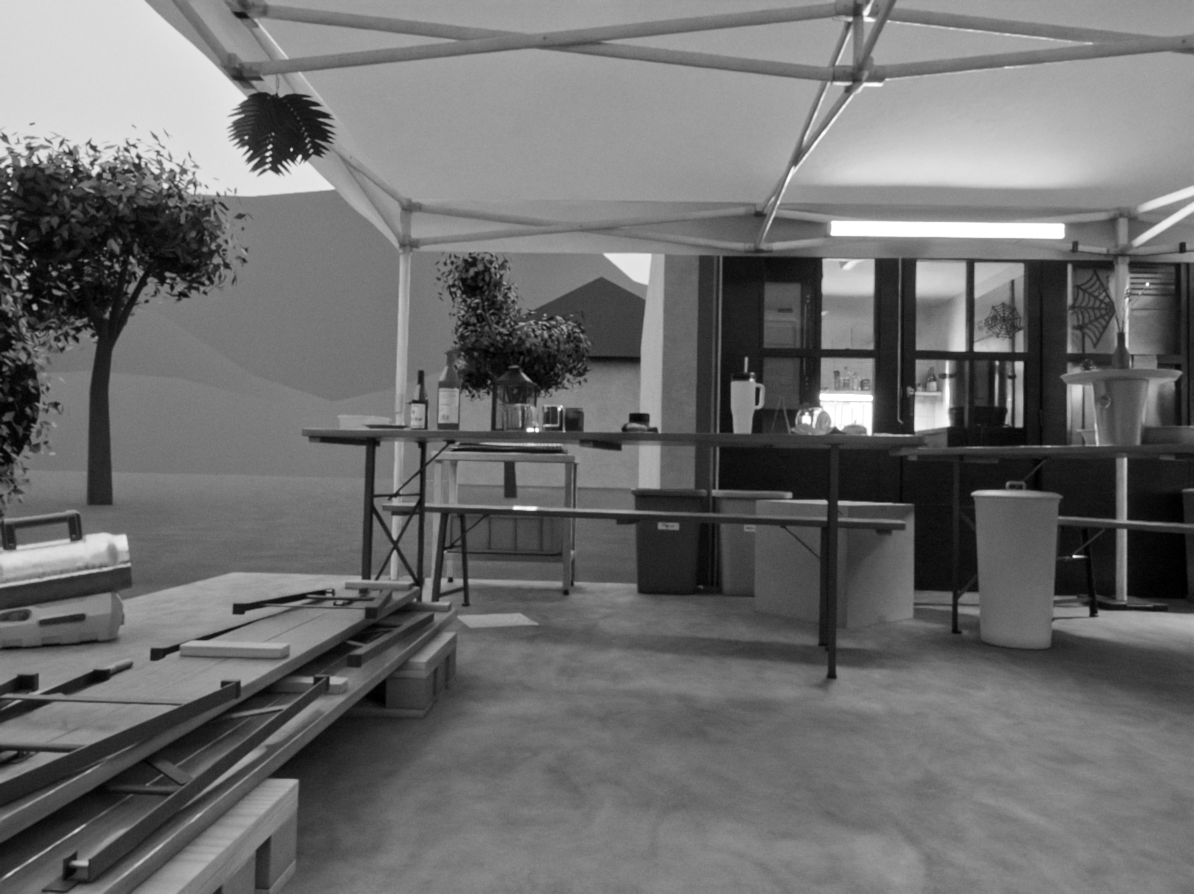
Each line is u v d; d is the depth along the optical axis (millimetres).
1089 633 3643
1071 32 2584
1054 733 2176
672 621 3699
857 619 3663
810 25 3500
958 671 2858
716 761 1903
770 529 3950
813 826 1561
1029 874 1390
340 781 1729
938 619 3917
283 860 1286
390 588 2773
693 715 2263
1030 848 1489
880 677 2746
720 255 4986
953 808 1662
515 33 2645
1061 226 4420
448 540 4427
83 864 944
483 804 1628
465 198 4689
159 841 1046
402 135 3950
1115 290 4535
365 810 1586
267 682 1637
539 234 4631
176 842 1071
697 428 4952
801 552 3809
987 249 4594
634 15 3507
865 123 3987
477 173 4452
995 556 3314
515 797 1666
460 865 1375
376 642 2028
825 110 3923
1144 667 2989
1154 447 2895
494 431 3005
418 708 2176
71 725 1278
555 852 1430
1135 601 4392
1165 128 3964
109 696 1440
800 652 3108
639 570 4548
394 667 2072
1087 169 4256
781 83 3784
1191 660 3128
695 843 1478
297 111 2744
